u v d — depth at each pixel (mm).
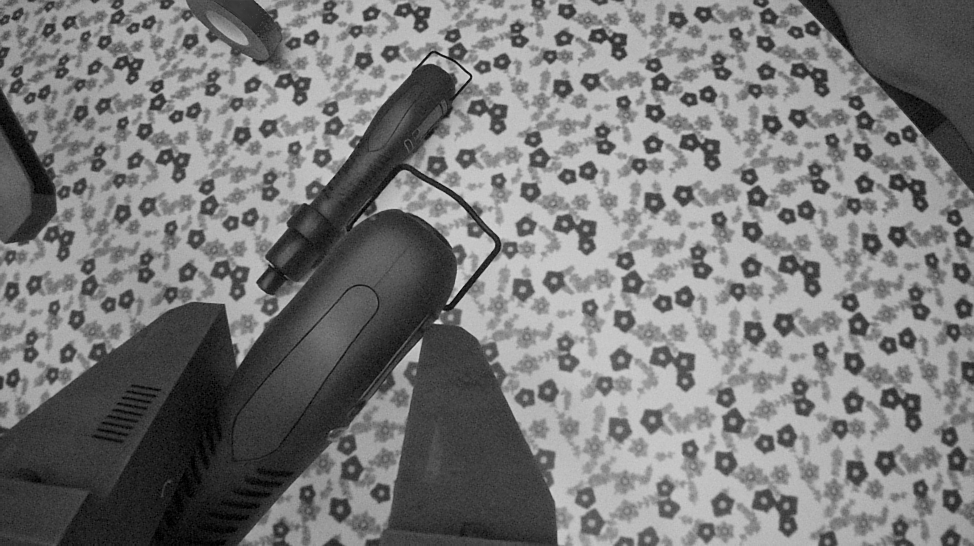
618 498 392
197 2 445
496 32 491
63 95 508
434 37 494
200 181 473
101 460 126
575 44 483
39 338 448
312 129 479
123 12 527
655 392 409
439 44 492
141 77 505
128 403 141
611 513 390
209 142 482
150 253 460
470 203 453
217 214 465
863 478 384
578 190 450
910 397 395
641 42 480
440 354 166
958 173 1225
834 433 393
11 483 111
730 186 444
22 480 113
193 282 451
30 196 139
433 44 492
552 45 485
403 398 419
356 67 491
